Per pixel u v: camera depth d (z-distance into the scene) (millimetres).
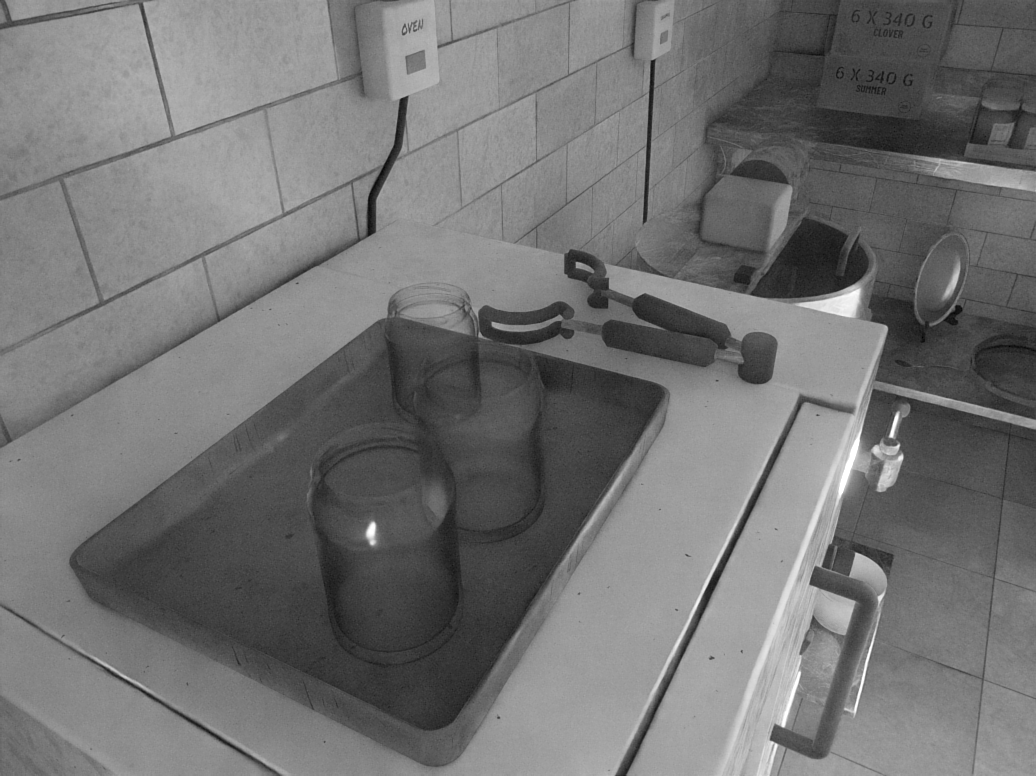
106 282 632
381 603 440
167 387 626
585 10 1209
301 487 520
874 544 1932
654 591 452
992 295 2264
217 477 521
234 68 685
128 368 670
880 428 2306
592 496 509
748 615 442
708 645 426
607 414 581
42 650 424
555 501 506
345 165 837
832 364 641
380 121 867
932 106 1982
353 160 845
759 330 686
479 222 1100
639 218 1644
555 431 565
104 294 633
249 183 732
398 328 653
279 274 794
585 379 592
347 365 619
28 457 557
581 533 448
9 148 543
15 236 562
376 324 643
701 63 1732
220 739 383
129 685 407
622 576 461
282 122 747
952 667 1646
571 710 391
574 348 666
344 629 426
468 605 439
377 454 547
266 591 448
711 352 619
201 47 652
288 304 735
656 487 523
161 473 541
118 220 627
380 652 414
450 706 388
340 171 832
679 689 404
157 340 688
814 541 540
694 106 1765
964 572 1856
